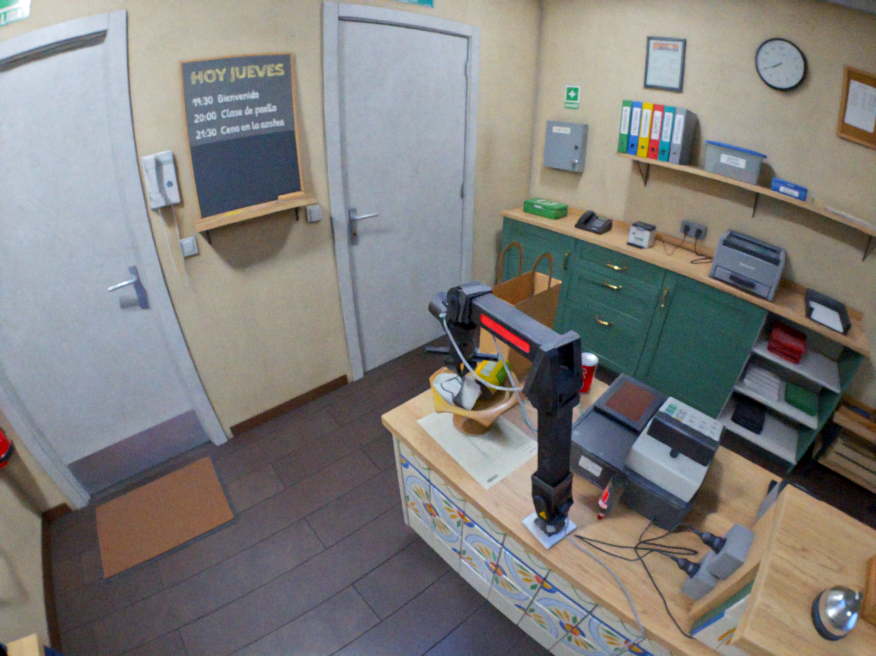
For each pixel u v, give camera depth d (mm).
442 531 1154
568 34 2099
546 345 576
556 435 624
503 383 1032
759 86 1406
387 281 2260
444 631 1087
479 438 997
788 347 1534
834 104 1126
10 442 851
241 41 1147
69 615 732
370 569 1298
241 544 1308
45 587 740
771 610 294
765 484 783
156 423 1525
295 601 1132
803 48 1120
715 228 1921
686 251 2059
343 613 1119
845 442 1480
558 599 781
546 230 2391
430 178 2174
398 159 1968
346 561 1319
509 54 2152
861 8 737
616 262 2104
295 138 1487
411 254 2310
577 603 727
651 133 1769
